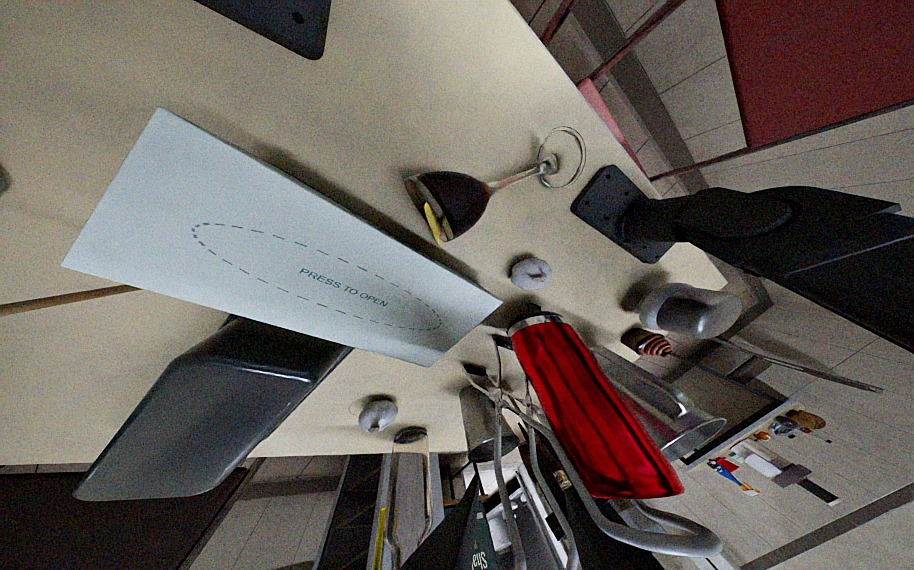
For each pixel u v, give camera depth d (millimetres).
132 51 107
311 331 136
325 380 240
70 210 127
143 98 115
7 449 183
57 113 110
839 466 1371
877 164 683
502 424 247
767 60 286
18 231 126
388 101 142
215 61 116
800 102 307
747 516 1522
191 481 176
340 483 1197
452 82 146
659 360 2094
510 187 192
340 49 126
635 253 266
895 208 99
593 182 203
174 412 142
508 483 2629
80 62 105
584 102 175
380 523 882
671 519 114
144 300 158
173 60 112
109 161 122
